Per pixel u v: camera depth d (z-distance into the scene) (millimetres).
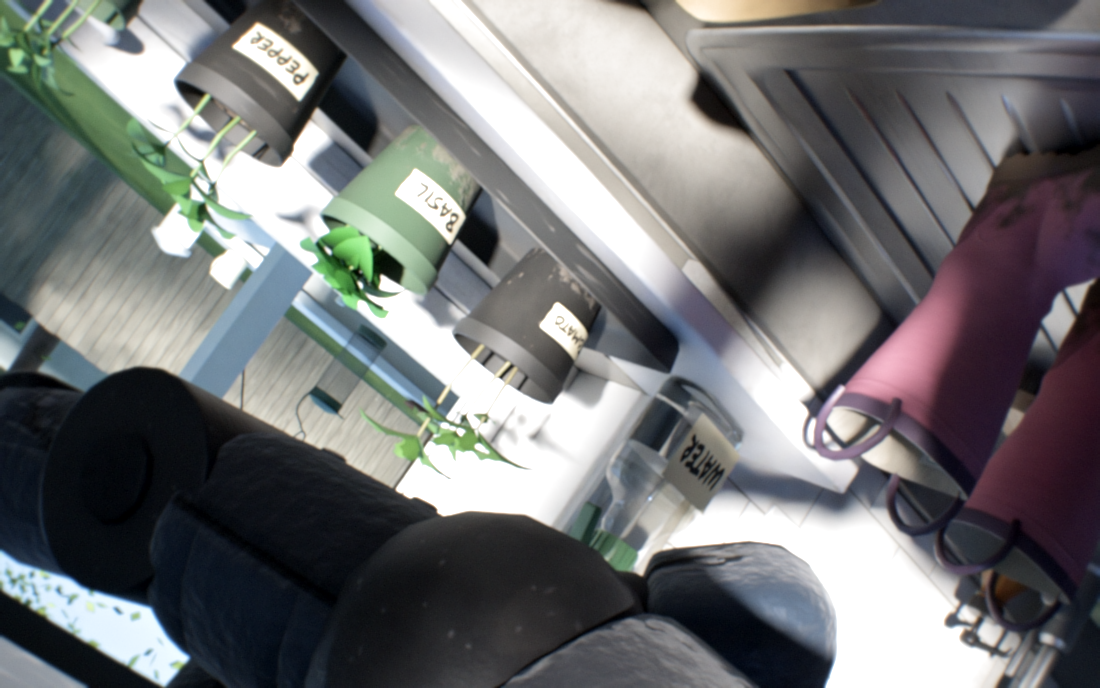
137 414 85
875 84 776
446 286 942
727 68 871
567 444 980
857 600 1154
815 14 742
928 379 657
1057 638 1254
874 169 877
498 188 672
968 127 744
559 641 67
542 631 67
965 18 647
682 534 1000
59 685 591
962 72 690
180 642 81
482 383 985
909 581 1198
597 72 856
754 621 99
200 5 769
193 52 794
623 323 738
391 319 928
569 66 842
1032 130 703
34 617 662
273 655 74
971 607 1155
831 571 1121
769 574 102
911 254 948
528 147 653
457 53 618
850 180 907
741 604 100
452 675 66
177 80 633
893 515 716
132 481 82
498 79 635
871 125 821
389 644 68
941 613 1246
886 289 1030
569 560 72
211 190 650
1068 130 677
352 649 69
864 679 1188
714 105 922
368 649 68
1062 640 1252
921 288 989
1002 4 614
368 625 69
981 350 659
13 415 93
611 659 64
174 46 788
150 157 651
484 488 996
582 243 715
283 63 618
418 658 67
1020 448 740
